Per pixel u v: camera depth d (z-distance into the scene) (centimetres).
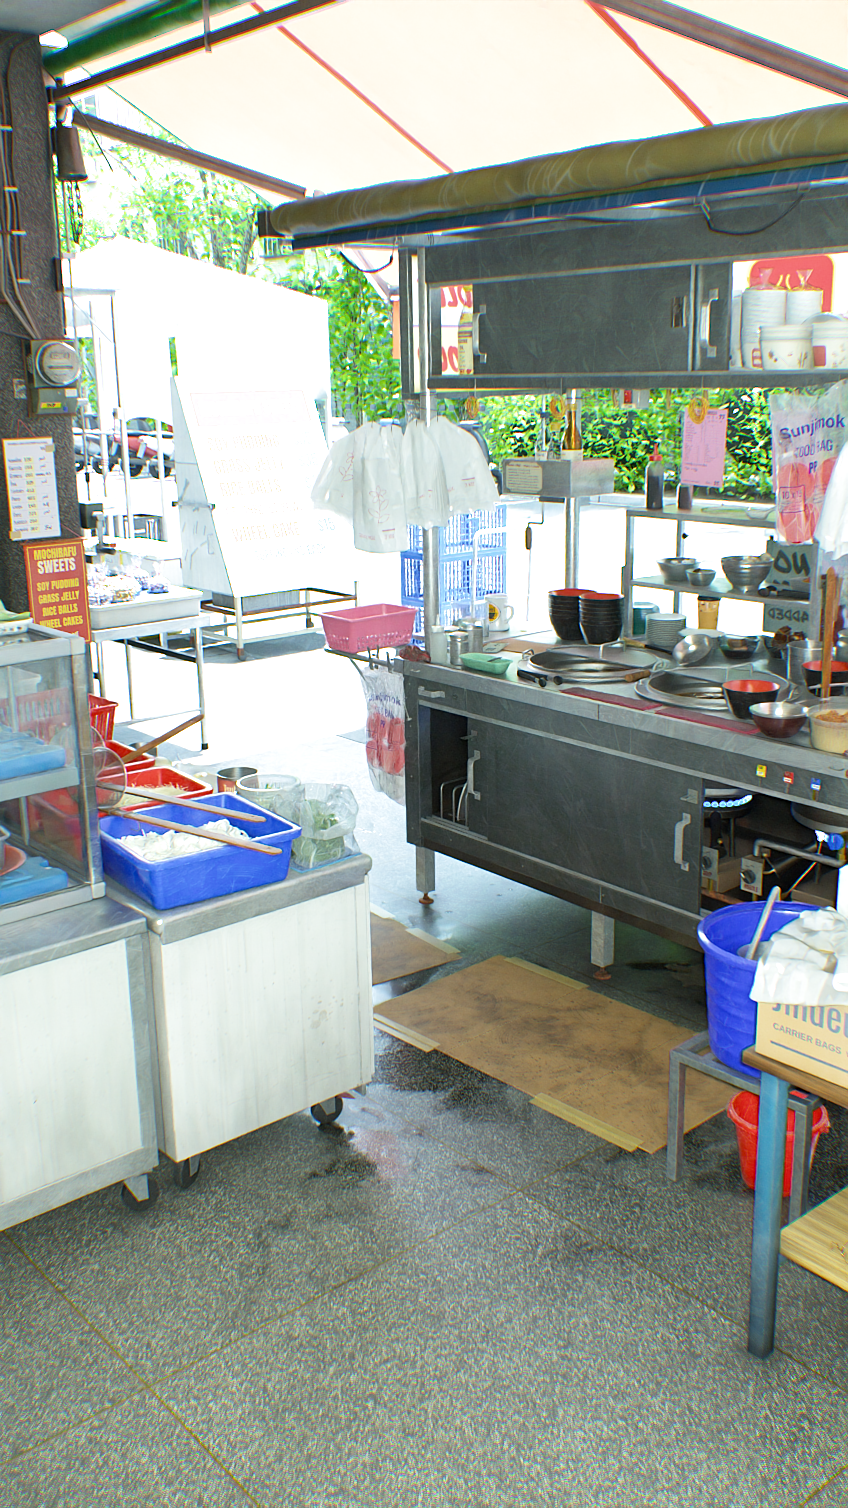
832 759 325.3
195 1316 264.8
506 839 426.0
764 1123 239.1
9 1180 272.9
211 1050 296.4
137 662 867.6
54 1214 297.9
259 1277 275.8
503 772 420.9
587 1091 343.2
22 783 276.1
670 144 288.4
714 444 424.6
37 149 545.2
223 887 289.0
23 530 571.0
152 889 280.6
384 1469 227.0
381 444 417.4
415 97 487.1
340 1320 262.8
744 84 412.2
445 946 431.8
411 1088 347.1
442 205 345.9
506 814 423.5
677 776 367.8
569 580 479.4
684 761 363.1
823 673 367.9
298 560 884.1
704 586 440.2
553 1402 240.9
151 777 341.6
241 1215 296.2
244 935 296.1
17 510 567.7
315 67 491.7
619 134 463.5
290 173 586.8
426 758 452.2
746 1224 289.6
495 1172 310.1
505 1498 220.7
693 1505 218.6
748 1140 297.7
